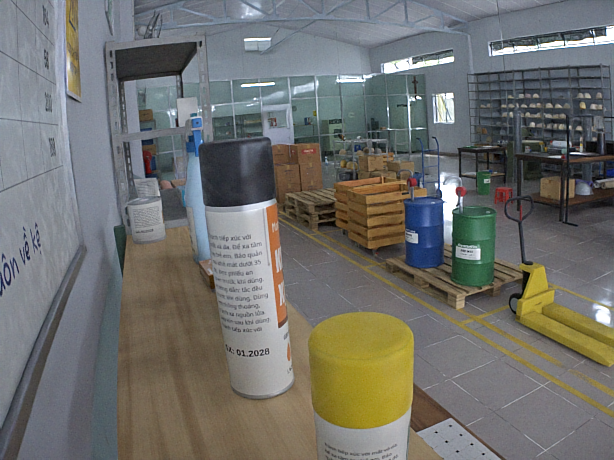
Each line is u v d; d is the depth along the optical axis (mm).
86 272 711
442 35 14350
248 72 17534
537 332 2933
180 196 2110
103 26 1587
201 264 719
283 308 396
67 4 647
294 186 7948
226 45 16969
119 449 322
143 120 11268
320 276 4546
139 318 590
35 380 282
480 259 3525
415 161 14222
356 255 5127
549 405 2111
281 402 390
